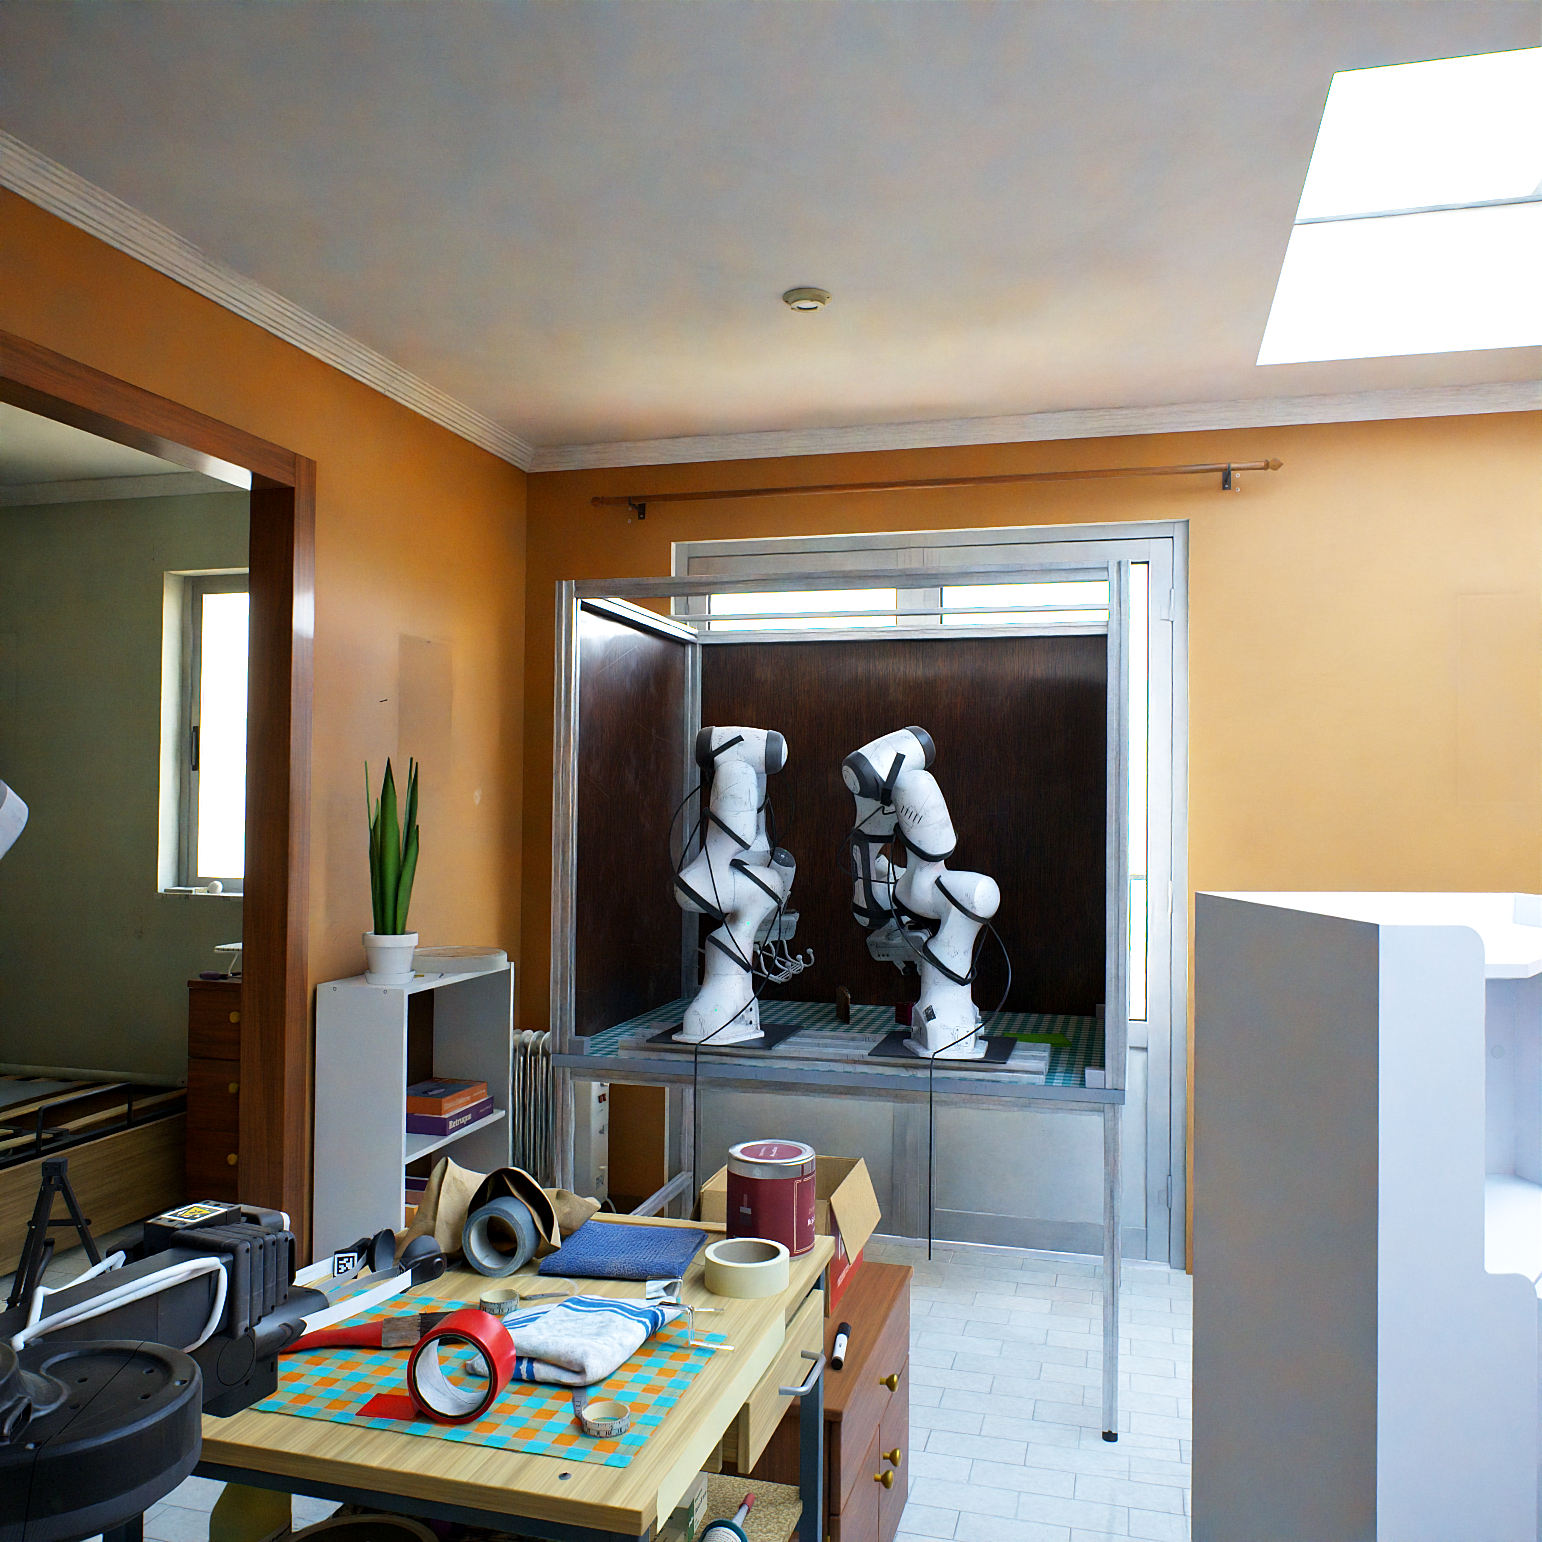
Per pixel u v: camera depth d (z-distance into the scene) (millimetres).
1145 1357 3088
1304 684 3590
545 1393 1221
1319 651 3581
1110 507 3738
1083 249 2632
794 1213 1585
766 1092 2878
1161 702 3723
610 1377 1257
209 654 4824
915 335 3127
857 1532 1870
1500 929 1573
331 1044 3112
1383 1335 1200
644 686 3566
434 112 2129
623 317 3029
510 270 2765
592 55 1962
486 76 2021
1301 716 3590
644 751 3569
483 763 3957
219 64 1993
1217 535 3659
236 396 2863
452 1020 3631
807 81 2027
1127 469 3633
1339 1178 1273
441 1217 1573
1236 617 3641
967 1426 2737
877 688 3776
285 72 2014
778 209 2468
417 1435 1140
